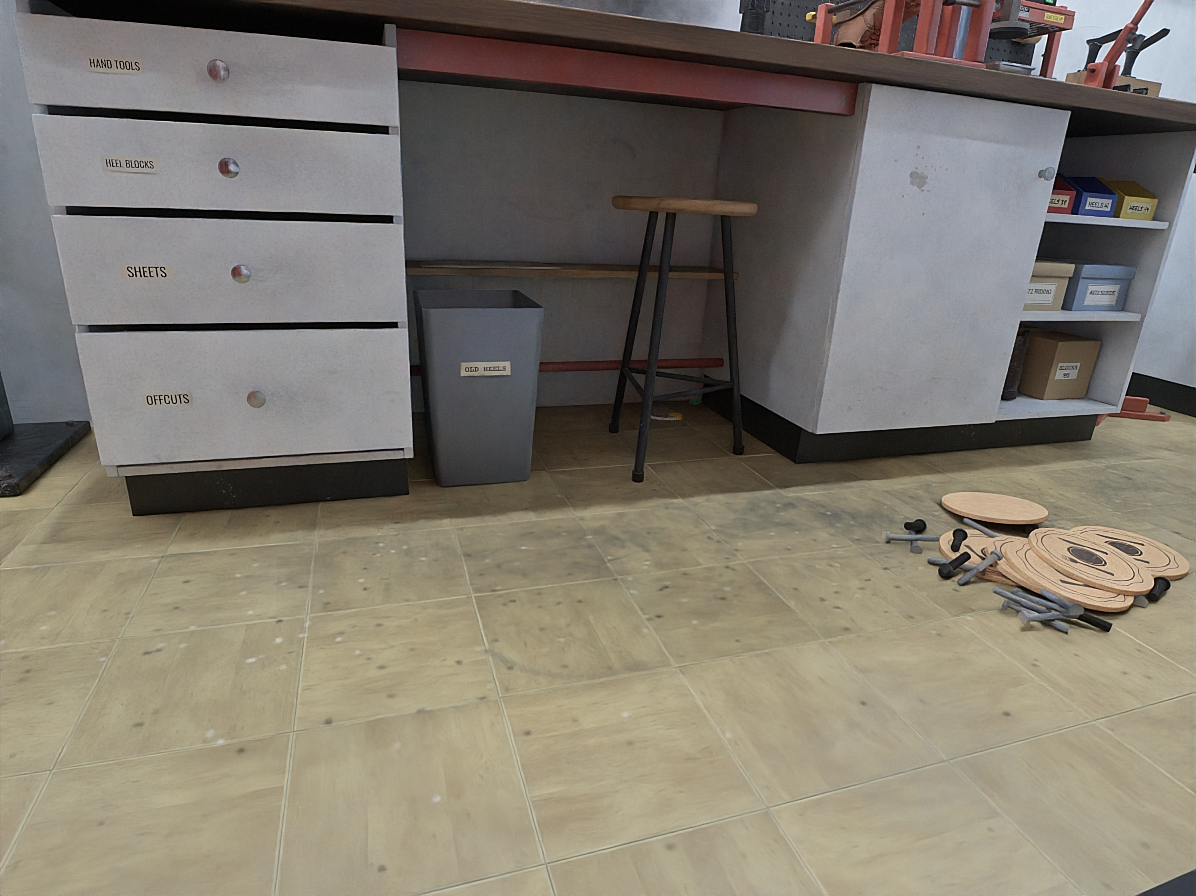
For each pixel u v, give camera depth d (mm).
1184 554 1320
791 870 648
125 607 990
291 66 1041
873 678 925
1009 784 758
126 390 1122
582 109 1792
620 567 1174
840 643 997
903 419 1657
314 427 1237
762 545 1276
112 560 1110
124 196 1031
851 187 1418
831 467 1681
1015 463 1774
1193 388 2307
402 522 1293
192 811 674
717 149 1939
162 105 1007
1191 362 2299
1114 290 1831
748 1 1333
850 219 1428
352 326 1700
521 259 1877
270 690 845
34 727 764
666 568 1179
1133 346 1859
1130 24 1654
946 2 1307
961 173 1472
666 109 1858
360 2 996
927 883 640
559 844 663
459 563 1161
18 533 1176
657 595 1097
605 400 2099
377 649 932
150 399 1137
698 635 1000
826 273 1512
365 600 1042
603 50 1205
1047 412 1830
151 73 990
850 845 676
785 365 1686
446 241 1801
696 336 2119
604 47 1180
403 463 1382
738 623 1033
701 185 1961
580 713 836
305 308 1165
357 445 1272
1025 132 1486
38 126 970
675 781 744
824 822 701
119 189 1026
